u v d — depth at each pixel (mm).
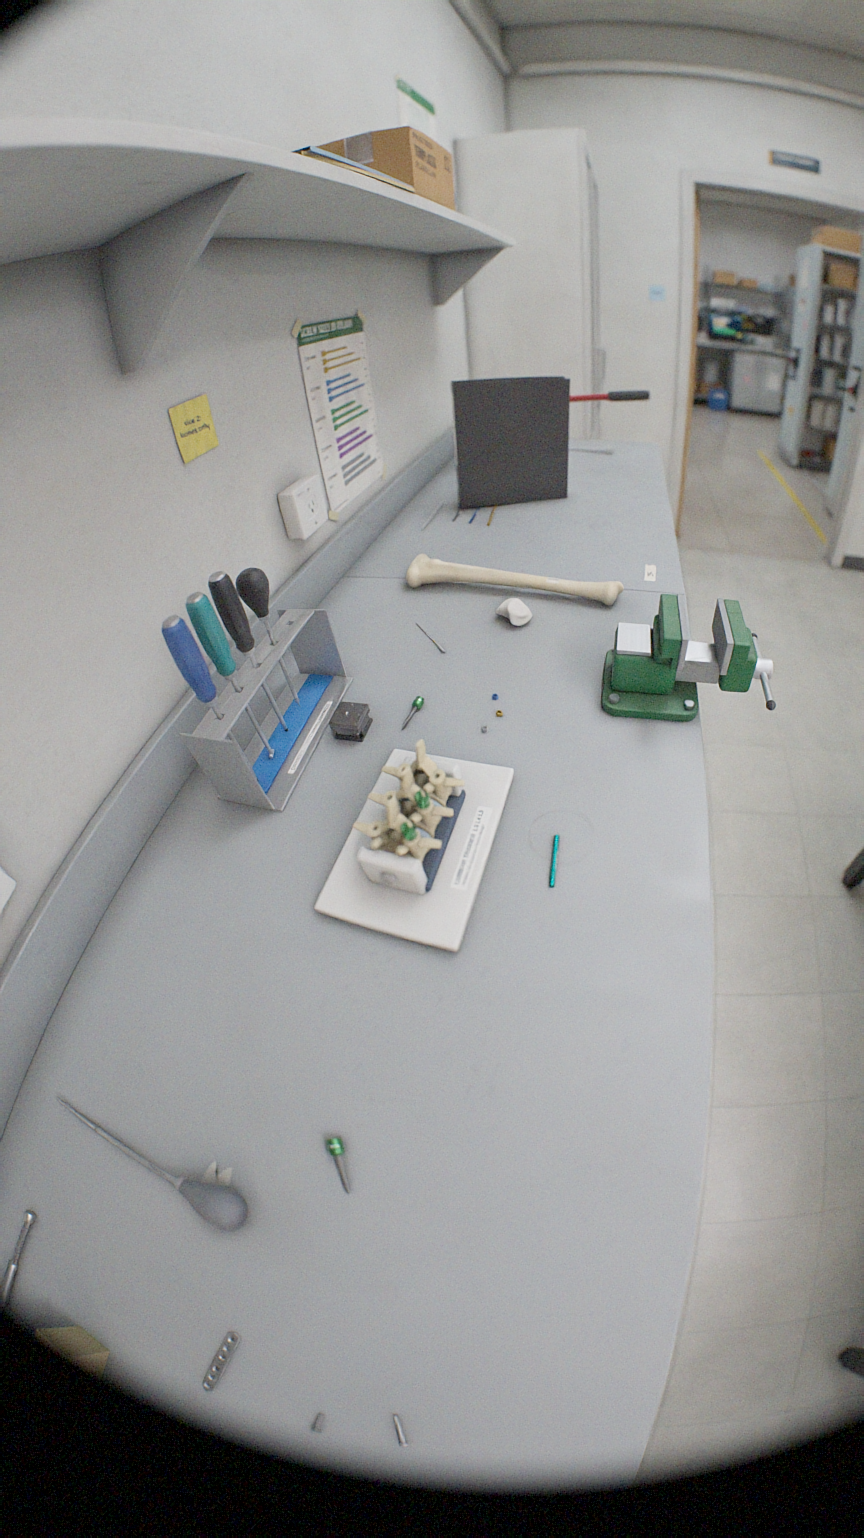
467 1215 249
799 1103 867
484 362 1627
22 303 257
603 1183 267
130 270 330
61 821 405
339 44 474
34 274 255
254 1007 379
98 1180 209
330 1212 241
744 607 2477
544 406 1071
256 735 649
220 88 330
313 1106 314
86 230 250
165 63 228
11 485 316
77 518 405
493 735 642
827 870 1369
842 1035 979
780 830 1503
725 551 2945
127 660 503
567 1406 103
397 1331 161
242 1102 307
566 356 1570
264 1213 230
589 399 1255
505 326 1532
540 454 1143
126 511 472
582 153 1092
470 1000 396
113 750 485
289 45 378
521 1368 137
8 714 343
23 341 277
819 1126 807
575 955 426
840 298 3319
